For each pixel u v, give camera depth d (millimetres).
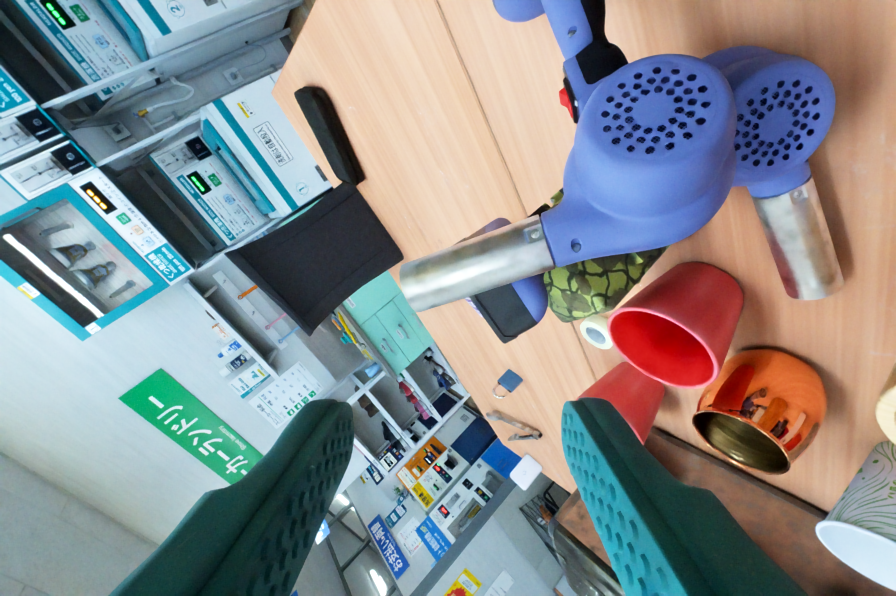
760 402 349
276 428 2730
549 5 242
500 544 3765
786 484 510
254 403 2622
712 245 369
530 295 276
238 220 2216
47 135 1566
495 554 3749
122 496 2300
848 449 405
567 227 213
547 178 471
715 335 334
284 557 60
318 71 723
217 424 2512
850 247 289
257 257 869
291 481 65
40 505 1961
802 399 346
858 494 341
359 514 5267
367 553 6506
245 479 66
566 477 1273
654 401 546
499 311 283
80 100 1883
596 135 179
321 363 2833
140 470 2329
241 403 2579
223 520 56
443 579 3413
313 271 926
